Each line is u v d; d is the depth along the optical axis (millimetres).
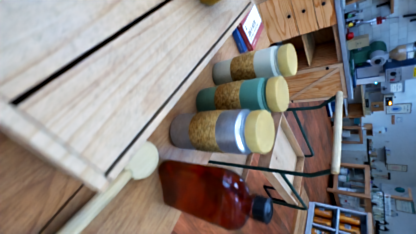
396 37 2304
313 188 4331
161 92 211
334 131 881
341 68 2269
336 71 2319
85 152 154
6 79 122
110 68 171
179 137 383
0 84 120
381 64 2212
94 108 160
